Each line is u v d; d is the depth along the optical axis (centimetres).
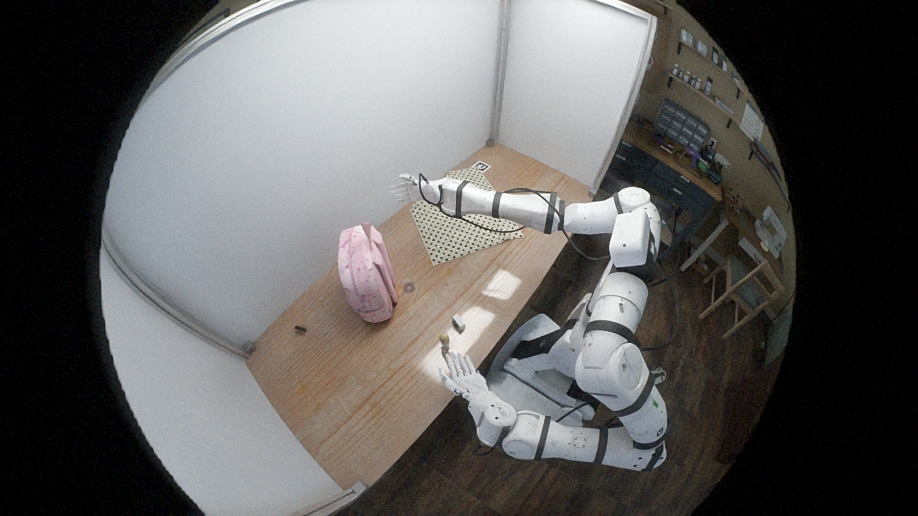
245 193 64.0
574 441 47.3
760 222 123.5
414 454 132.8
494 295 104.7
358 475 68.9
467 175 143.6
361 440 75.7
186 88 32.8
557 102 117.9
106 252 24.6
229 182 58.0
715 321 165.5
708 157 141.8
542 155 147.7
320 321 99.2
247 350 87.7
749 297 125.8
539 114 129.8
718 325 163.0
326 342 94.5
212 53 32.7
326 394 83.8
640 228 43.8
